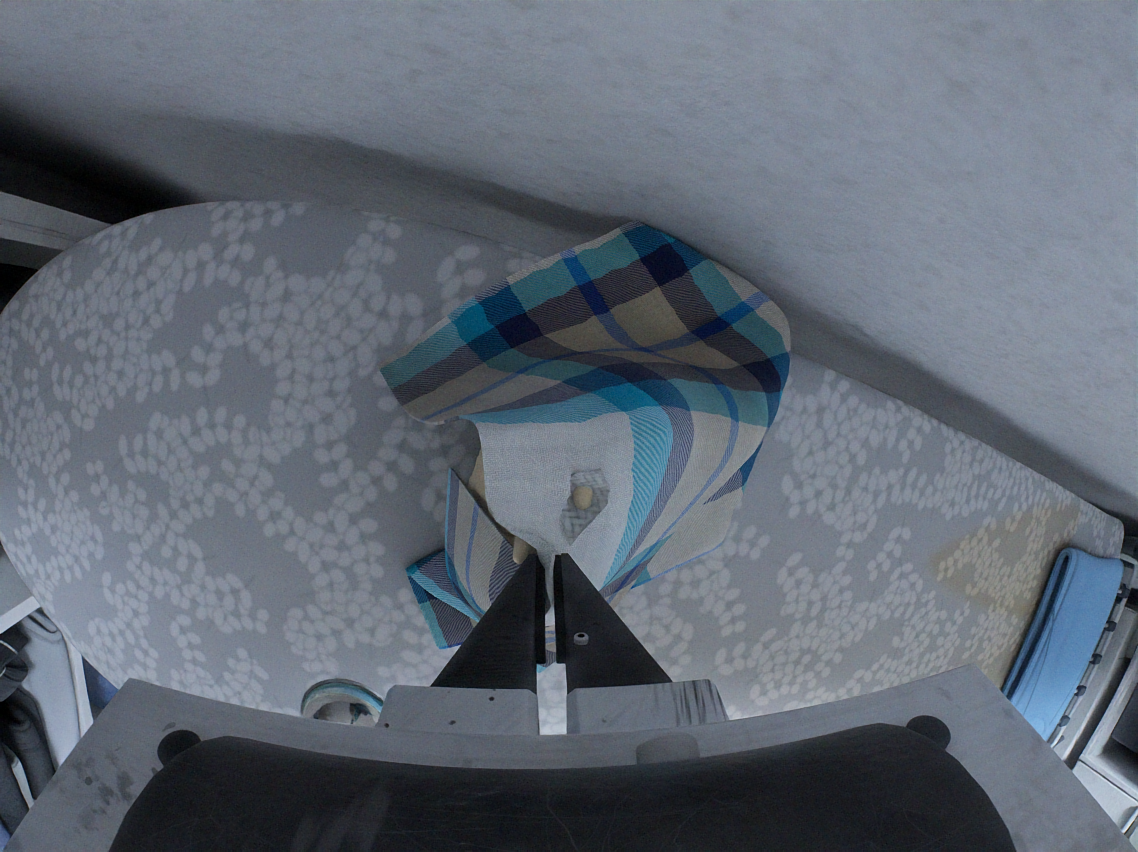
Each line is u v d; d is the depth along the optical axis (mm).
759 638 289
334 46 127
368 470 239
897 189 122
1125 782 328
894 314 229
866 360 355
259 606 237
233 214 210
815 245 189
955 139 88
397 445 240
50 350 194
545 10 97
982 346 211
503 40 114
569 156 185
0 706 269
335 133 213
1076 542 353
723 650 285
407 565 248
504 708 66
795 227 180
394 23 112
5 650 259
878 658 312
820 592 292
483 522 169
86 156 331
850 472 284
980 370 249
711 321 245
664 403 153
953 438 297
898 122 93
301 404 229
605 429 137
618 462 135
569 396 154
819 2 68
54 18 85
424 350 230
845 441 280
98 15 92
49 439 200
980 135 81
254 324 220
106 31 105
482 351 226
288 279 220
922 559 306
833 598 295
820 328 319
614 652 85
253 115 199
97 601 216
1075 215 84
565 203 246
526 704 67
